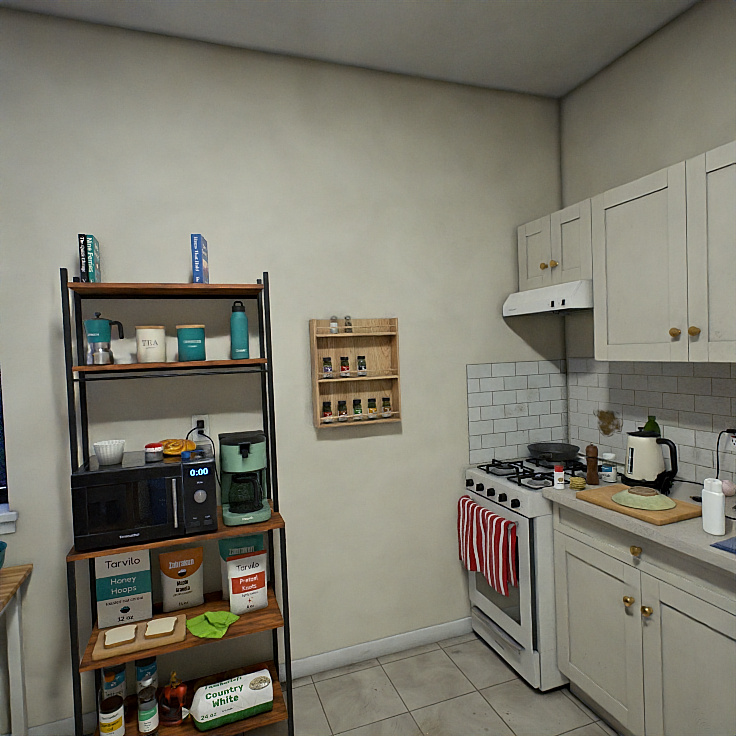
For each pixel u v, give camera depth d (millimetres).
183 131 2135
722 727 1492
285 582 1902
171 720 1889
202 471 1792
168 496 1756
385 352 2459
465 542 2454
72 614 1663
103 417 2050
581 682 2027
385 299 2460
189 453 1865
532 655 2135
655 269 1906
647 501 1755
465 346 2617
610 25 2157
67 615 2020
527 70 2480
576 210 2263
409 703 2142
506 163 2682
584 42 2270
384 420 2376
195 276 1935
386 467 2477
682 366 2158
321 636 2379
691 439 2135
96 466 1774
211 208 2178
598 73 2527
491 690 2203
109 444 1776
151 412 2111
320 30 2110
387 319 2459
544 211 2770
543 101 2755
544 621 2139
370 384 2435
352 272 2400
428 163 2526
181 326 1949
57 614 2008
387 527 2485
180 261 2139
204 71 2159
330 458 2379
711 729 1525
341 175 2374
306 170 2316
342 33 2135
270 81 2254
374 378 2355
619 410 2486
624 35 2232
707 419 2065
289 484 2315
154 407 2114
